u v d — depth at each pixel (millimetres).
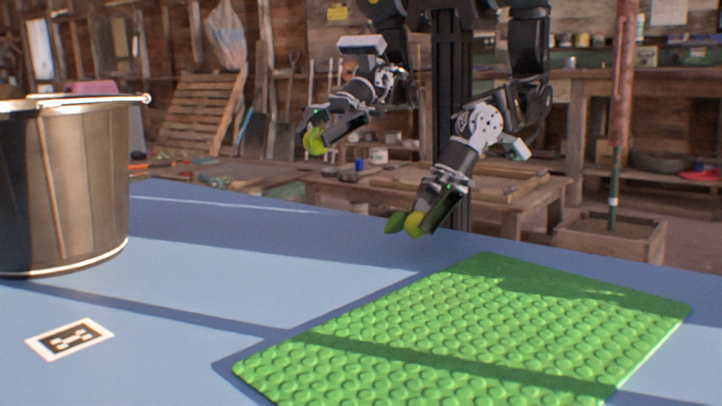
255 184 3333
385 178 2709
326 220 1108
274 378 560
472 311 686
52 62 9011
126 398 542
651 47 3489
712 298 700
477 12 987
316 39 5486
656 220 2408
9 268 843
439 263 858
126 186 948
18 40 9448
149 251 968
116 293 794
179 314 720
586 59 3886
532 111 970
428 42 4743
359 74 1005
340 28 5276
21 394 554
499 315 673
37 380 578
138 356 620
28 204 807
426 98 4209
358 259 890
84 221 861
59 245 845
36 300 780
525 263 832
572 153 3633
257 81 6005
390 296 739
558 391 518
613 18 3826
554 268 819
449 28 1044
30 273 848
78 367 601
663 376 540
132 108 5428
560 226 2377
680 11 3571
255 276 837
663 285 745
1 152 771
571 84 3537
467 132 878
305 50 5631
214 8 6451
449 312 687
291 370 573
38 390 560
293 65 5775
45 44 9055
